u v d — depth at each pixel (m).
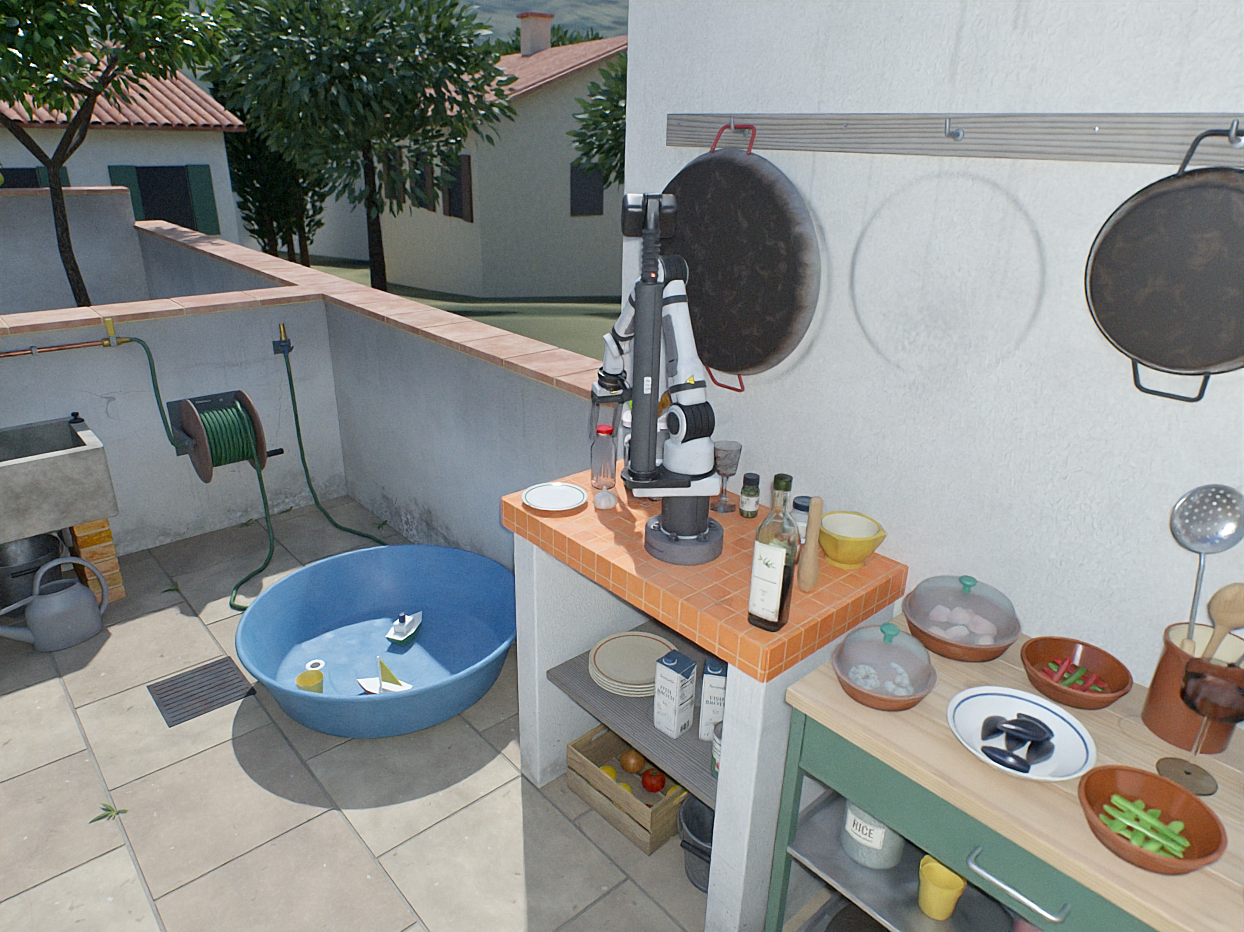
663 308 1.632
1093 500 1.403
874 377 1.666
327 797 2.215
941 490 1.614
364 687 2.546
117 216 5.835
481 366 2.804
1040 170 1.342
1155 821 1.060
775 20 1.641
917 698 1.259
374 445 3.650
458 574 3.028
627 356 2.223
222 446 3.239
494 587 2.930
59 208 5.188
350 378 3.673
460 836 2.098
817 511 1.533
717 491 1.656
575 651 2.181
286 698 2.336
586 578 2.123
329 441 3.894
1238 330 1.133
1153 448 1.315
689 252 1.845
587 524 1.858
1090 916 1.038
